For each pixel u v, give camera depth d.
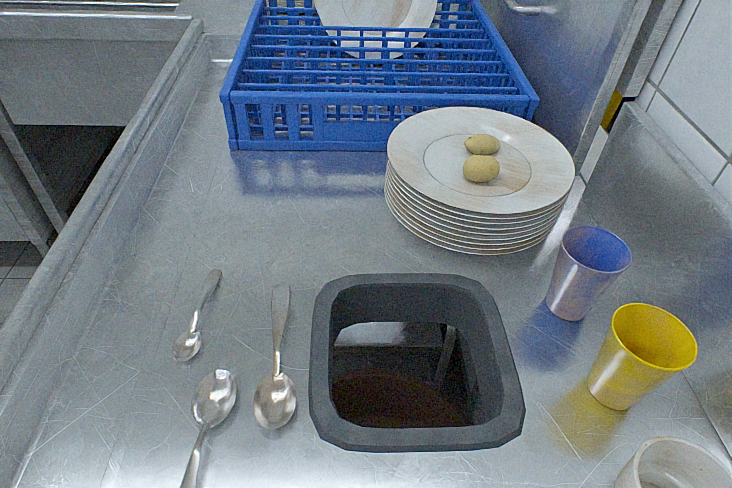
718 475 0.379
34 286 0.539
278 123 0.852
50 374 0.531
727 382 0.450
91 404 0.531
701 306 0.483
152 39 1.186
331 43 1.097
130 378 0.555
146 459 0.429
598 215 0.677
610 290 0.593
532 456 0.442
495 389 0.505
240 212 0.675
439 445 0.442
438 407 0.906
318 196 0.707
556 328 0.548
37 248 1.680
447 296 0.596
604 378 0.459
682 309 0.510
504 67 0.882
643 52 0.574
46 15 1.139
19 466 0.478
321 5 0.972
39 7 1.480
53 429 0.509
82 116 1.358
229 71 0.772
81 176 1.850
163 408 0.464
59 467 0.482
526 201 0.574
